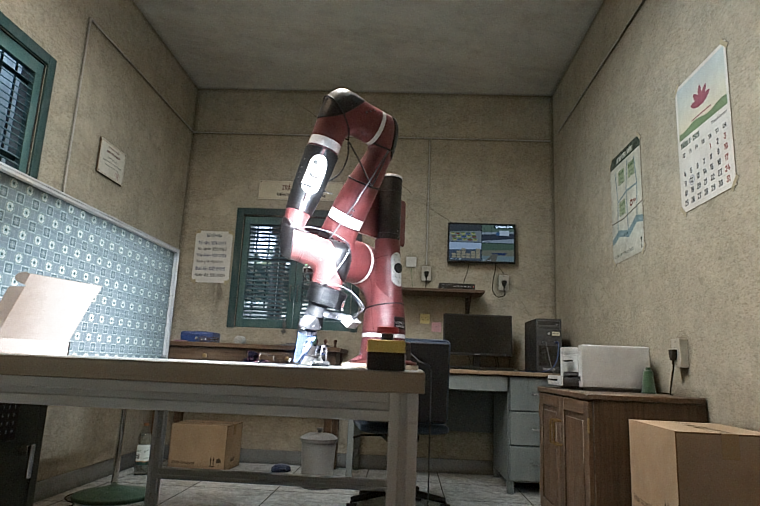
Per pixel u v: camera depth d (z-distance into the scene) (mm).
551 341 3830
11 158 2722
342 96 1551
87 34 3185
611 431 2132
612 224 3203
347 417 946
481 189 4593
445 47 4079
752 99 1919
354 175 1660
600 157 3456
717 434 1620
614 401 2152
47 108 2854
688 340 2300
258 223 4611
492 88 4642
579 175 3878
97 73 3313
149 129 3988
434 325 4394
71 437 3178
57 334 1602
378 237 1819
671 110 2522
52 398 981
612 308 3166
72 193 3109
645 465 1850
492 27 3817
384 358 1017
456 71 4401
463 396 4248
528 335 4086
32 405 2160
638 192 2851
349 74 4516
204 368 966
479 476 4095
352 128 1579
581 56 3926
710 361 2128
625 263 2998
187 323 4468
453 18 3738
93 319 2256
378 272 1791
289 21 3847
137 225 3861
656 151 2663
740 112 1987
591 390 2510
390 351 1019
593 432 2139
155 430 2764
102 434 3504
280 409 955
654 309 2627
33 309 1501
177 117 4453
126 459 3808
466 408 4231
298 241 1512
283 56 4291
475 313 4402
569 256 4054
